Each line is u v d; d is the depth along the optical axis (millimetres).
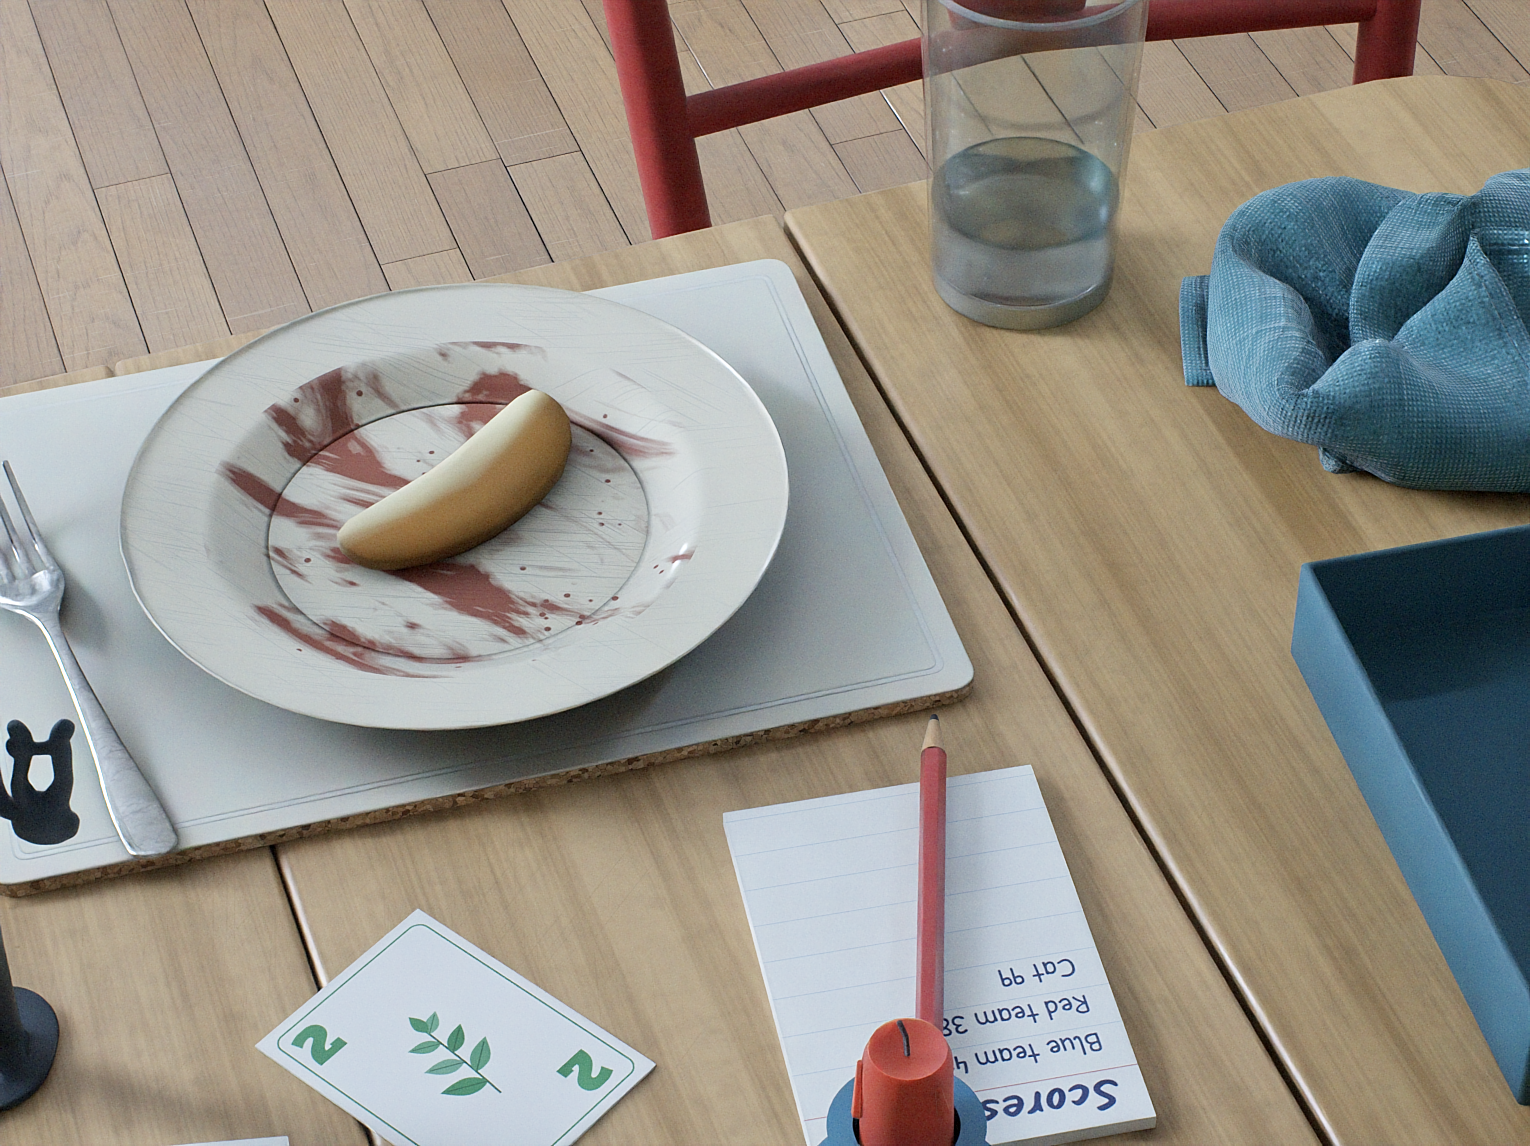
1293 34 2591
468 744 998
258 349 1100
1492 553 1017
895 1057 733
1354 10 1542
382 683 991
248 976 942
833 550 1056
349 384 1096
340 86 2564
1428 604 1025
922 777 979
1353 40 2584
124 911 961
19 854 969
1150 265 1168
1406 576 1015
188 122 2534
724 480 1053
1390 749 953
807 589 1043
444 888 965
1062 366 1129
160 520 1043
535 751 995
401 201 2457
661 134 1478
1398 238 1100
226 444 1071
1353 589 1013
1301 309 1087
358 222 2440
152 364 1138
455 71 2576
